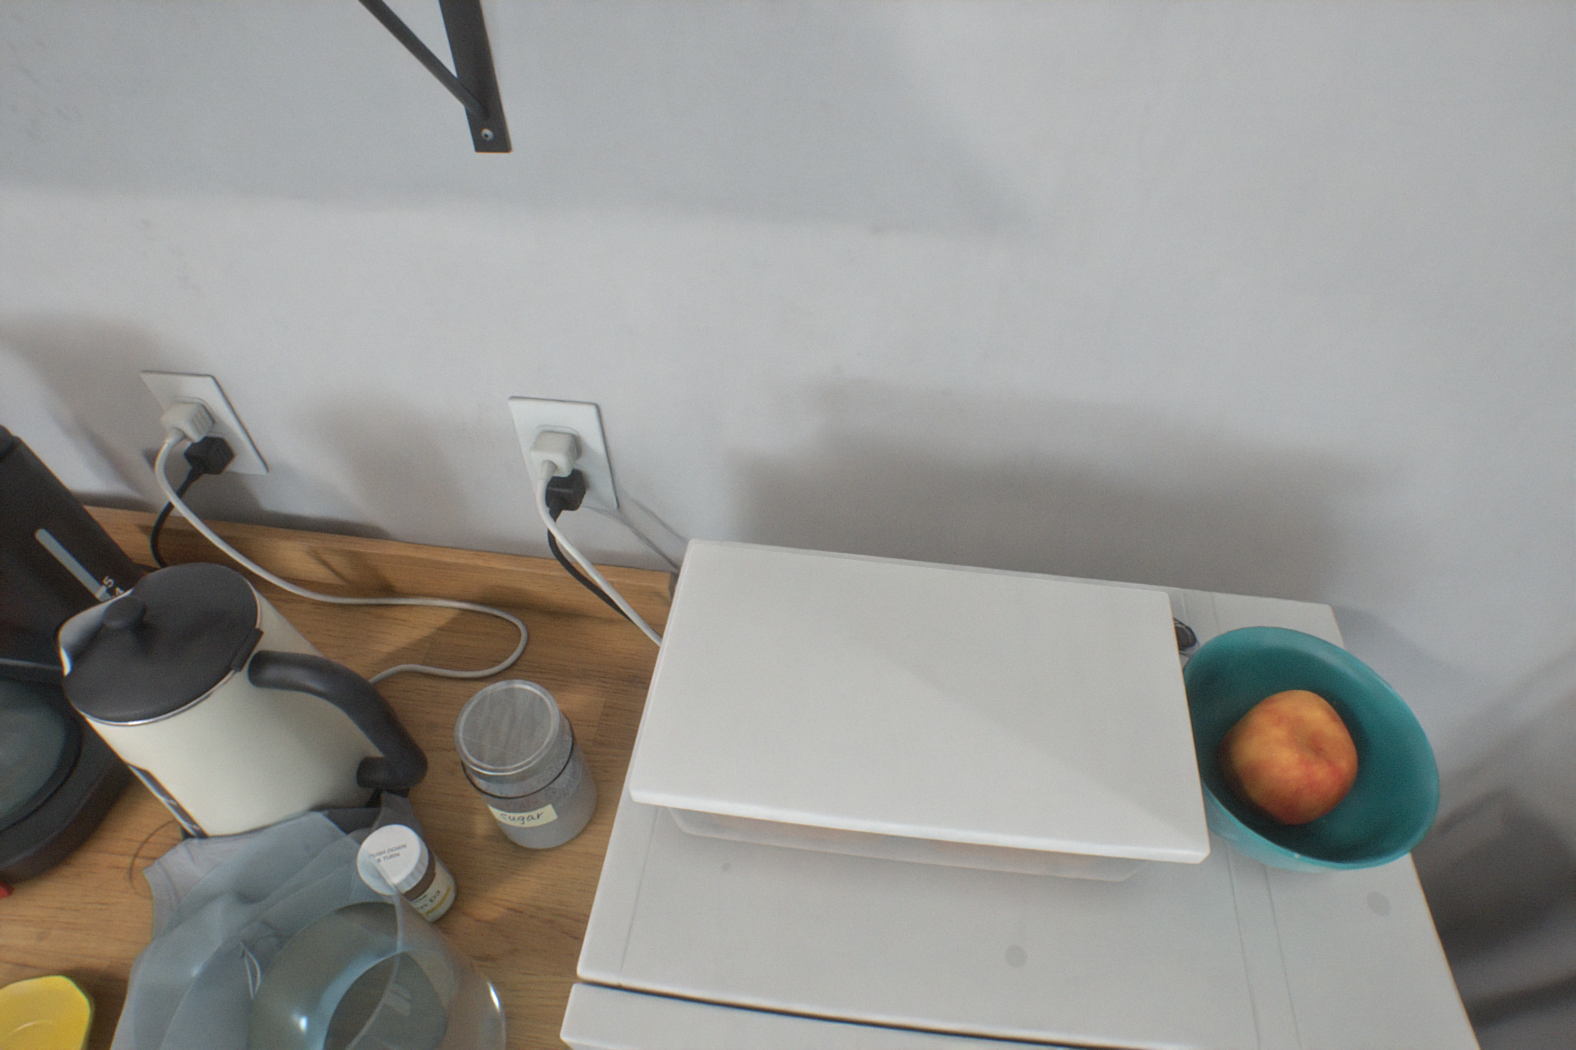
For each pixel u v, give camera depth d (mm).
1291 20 381
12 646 631
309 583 801
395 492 740
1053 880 435
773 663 434
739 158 475
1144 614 454
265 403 674
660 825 454
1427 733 820
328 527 793
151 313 614
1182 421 572
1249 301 496
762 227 507
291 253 558
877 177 473
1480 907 1136
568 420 641
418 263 554
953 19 404
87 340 644
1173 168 444
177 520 773
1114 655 437
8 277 604
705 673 429
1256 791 423
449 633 766
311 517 784
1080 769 396
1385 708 442
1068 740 406
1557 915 1037
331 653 749
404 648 754
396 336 604
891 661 435
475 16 425
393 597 792
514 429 662
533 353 602
